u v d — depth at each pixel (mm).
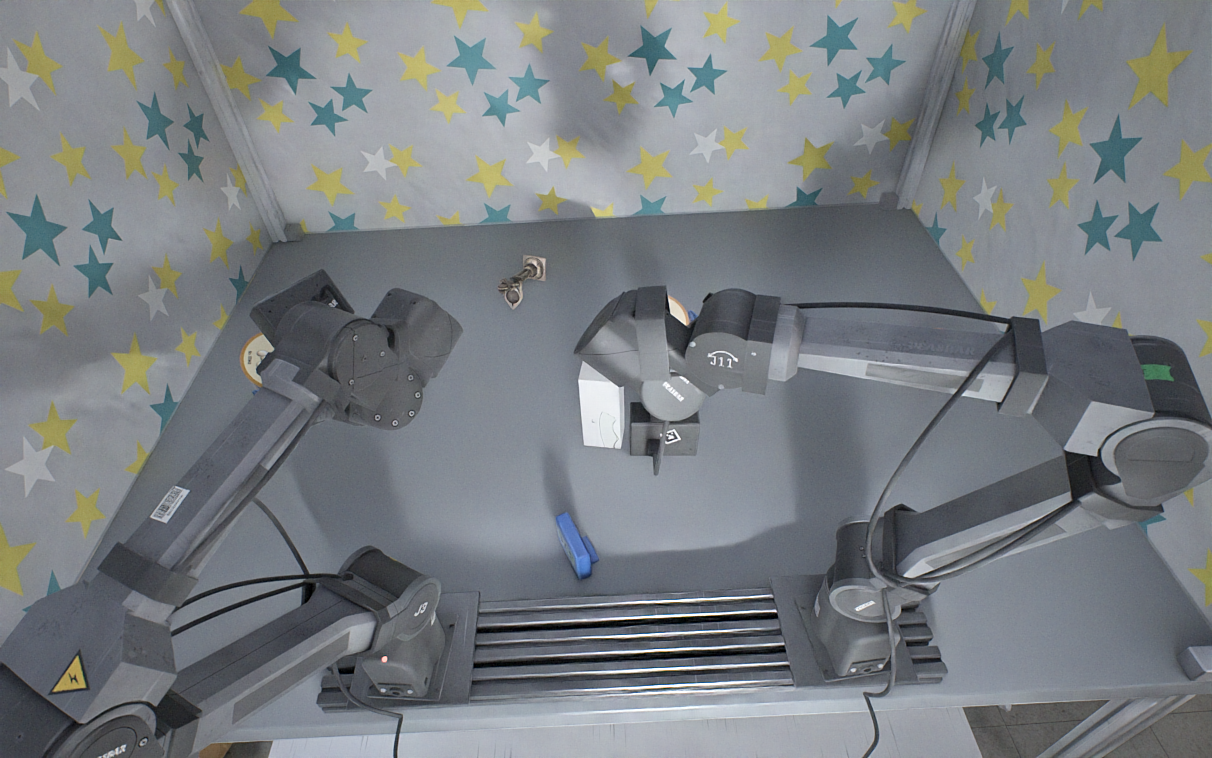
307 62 1199
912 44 1211
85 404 884
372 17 1152
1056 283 977
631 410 646
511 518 897
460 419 1031
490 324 1194
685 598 772
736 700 719
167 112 1088
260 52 1185
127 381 964
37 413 808
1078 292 933
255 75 1212
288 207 1397
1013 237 1072
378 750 1276
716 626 747
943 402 1015
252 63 1197
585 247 1360
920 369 449
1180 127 759
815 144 1338
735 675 708
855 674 694
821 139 1331
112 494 924
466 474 954
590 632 748
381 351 496
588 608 774
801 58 1222
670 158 1349
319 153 1318
